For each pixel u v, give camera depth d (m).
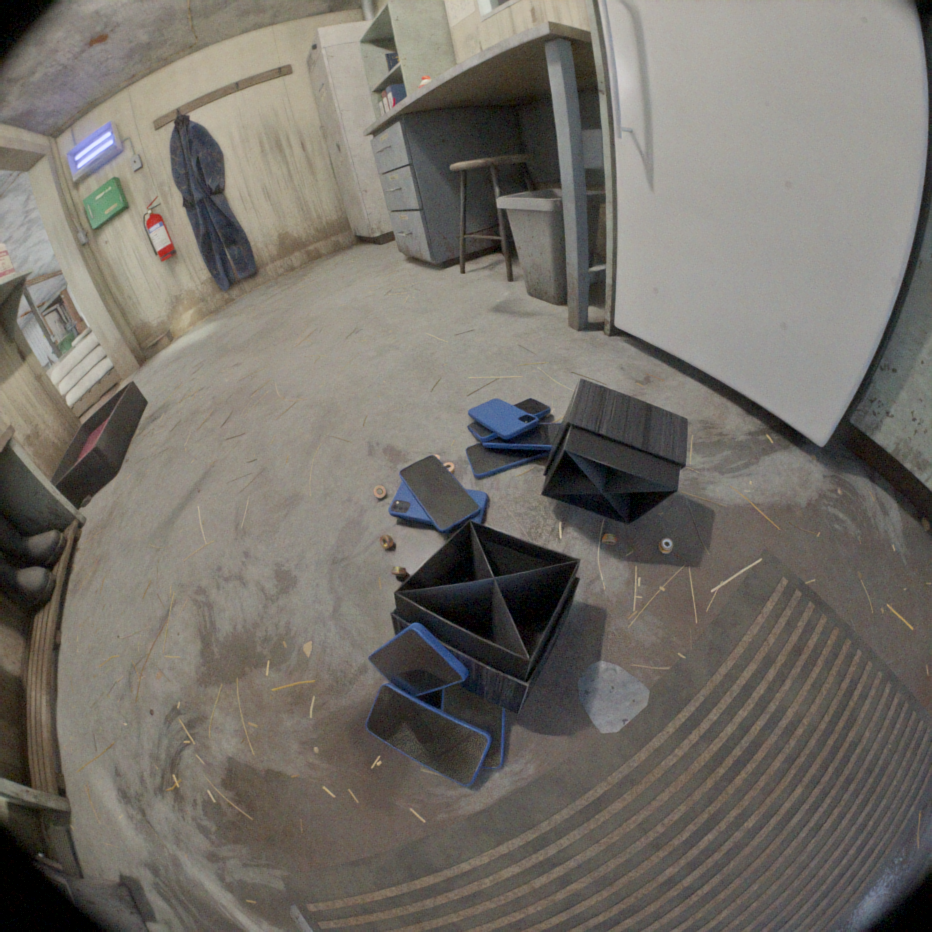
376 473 0.611
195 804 0.191
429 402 0.734
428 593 0.306
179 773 0.221
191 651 0.380
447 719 0.298
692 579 0.387
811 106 0.161
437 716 0.302
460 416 0.685
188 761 0.242
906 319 0.225
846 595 0.290
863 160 0.150
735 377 0.546
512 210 0.845
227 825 0.182
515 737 0.296
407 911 0.130
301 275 2.094
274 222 2.089
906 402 0.269
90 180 0.849
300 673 0.366
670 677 0.308
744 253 0.406
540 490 0.533
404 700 0.320
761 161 0.285
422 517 0.503
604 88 0.402
